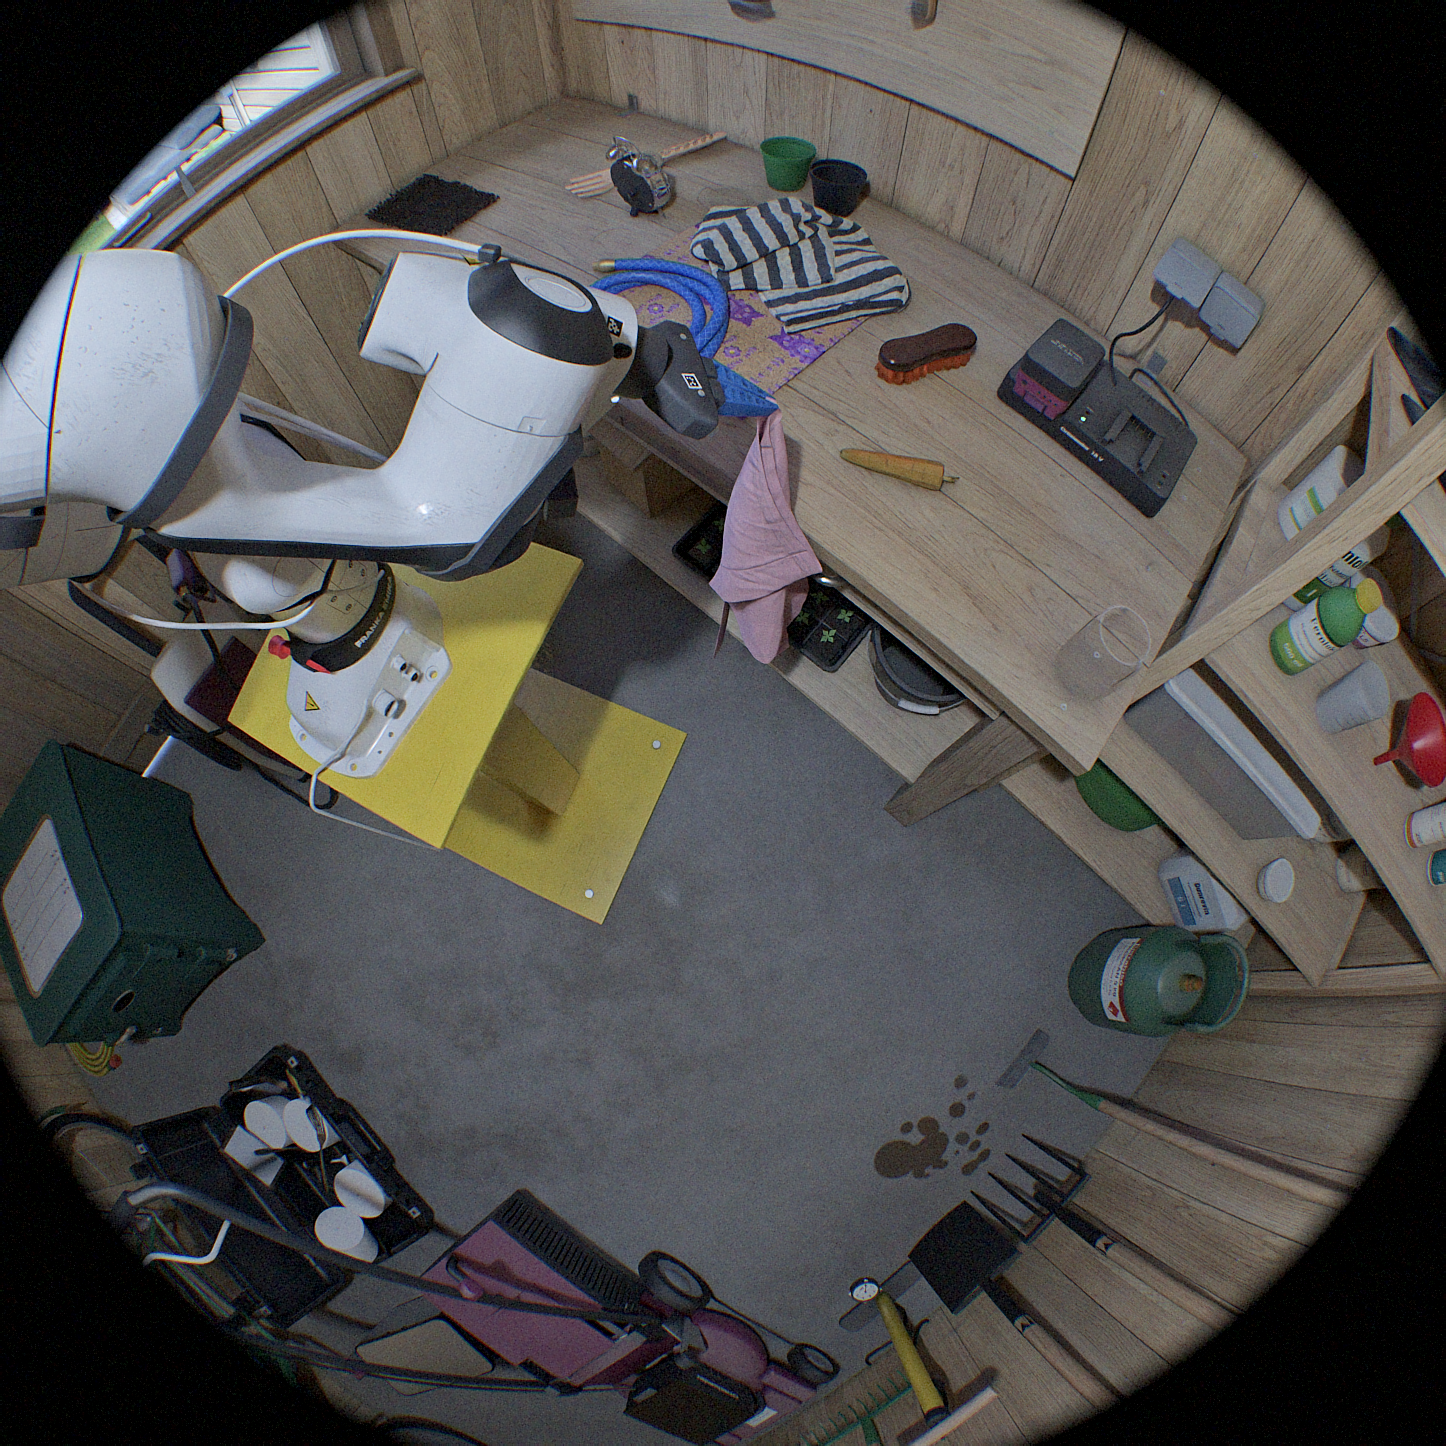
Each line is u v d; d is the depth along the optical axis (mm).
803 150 921
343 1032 1430
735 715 1637
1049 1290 987
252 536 288
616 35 887
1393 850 641
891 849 1552
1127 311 813
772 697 1648
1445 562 347
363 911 1513
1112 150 596
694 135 1032
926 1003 1457
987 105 644
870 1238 1297
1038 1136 1353
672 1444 1086
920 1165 1348
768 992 1471
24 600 875
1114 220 696
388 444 1596
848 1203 1327
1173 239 647
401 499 364
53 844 970
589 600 1716
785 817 1574
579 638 1690
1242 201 508
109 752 1389
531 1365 975
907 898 1522
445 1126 1375
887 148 853
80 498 189
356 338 1270
